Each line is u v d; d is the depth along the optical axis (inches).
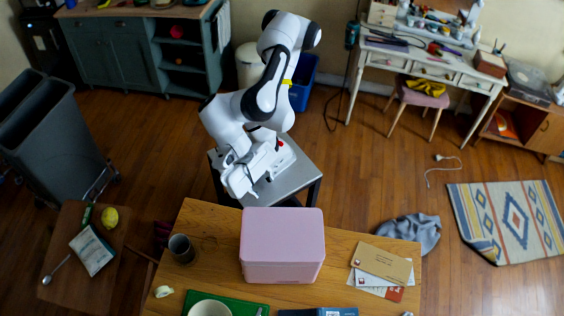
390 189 88.43
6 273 66.61
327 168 91.72
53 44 89.93
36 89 58.55
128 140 94.79
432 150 97.16
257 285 44.04
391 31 82.22
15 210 77.84
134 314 65.84
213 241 47.59
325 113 103.95
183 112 102.06
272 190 57.87
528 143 89.14
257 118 35.27
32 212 78.15
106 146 93.16
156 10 76.72
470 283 72.48
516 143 91.20
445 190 88.77
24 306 62.46
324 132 99.31
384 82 106.70
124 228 50.99
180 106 103.57
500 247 77.82
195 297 42.26
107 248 47.33
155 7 76.61
